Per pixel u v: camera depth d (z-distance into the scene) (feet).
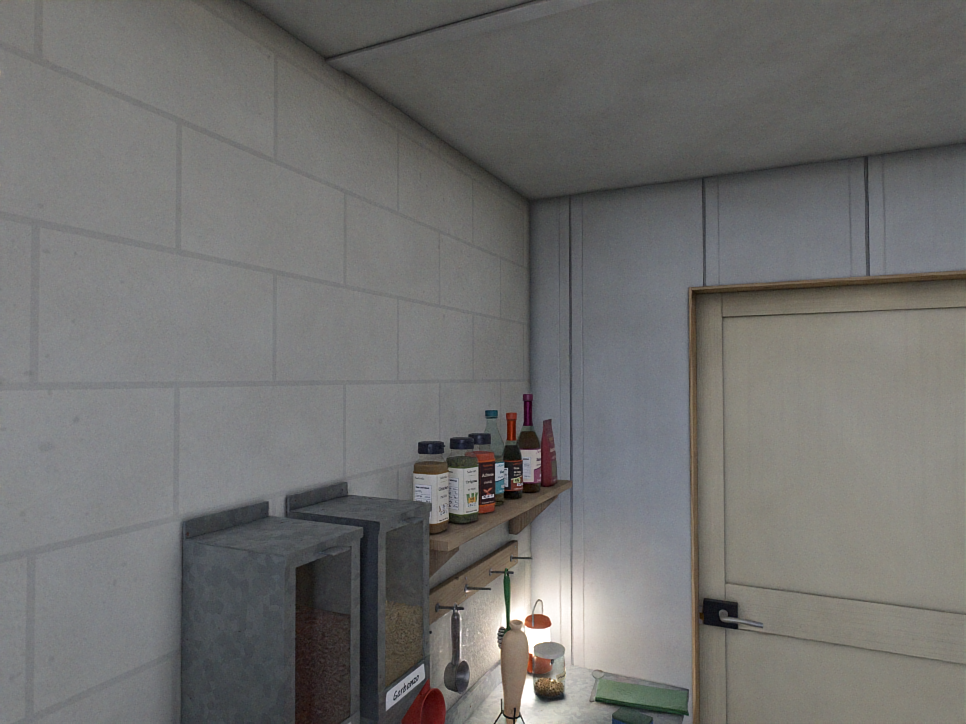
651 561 6.765
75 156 2.653
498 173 6.443
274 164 3.698
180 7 3.129
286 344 3.771
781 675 6.543
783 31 3.809
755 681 6.649
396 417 4.835
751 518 6.695
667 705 5.874
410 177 5.059
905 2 3.516
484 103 4.799
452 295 5.682
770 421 6.633
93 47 2.729
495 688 6.276
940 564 5.972
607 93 4.634
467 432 5.920
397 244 4.876
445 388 5.544
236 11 3.452
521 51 4.035
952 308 5.969
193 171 3.187
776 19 3.681
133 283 2.884
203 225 3.238
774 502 6.602
